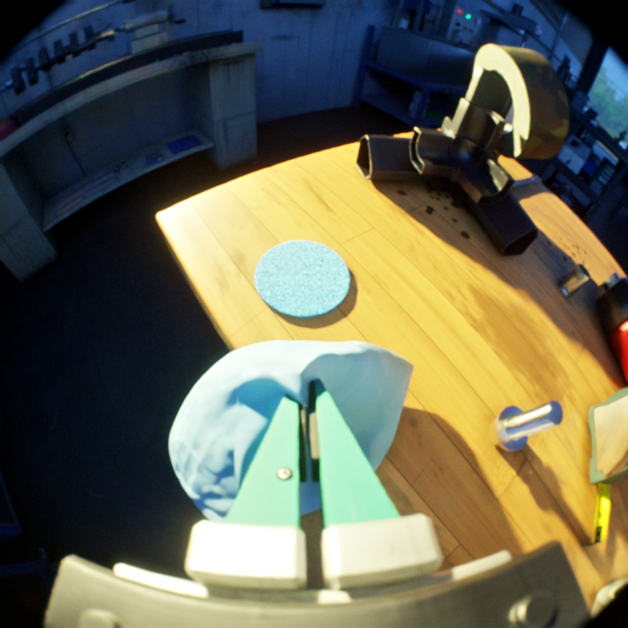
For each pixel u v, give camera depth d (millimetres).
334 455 64
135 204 1449
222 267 218
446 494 154
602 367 209
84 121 1112
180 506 812
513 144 219
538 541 133
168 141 1426
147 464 863
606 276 283
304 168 289
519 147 209
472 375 194
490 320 219
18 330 1012
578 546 125
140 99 1259
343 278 220
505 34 1820
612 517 132
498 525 143
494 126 199
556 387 194
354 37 1644
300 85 1863
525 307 230
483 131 214
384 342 201
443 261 243
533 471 161
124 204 1448
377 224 256
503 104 197
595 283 269
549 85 142
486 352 204
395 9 1373
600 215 2226
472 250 256
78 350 1020
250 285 213
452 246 254
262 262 220
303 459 67
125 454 865
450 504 151
